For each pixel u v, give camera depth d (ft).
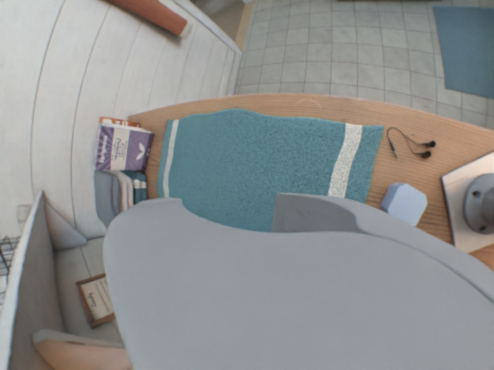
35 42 0.772
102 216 1.757
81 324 0.856
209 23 2.996
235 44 4.211
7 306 0.234
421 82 2.045
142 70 2.318
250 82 4.341
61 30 0.953
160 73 2.645
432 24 1.502
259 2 3.840
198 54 3.203
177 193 1.625
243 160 1.194
